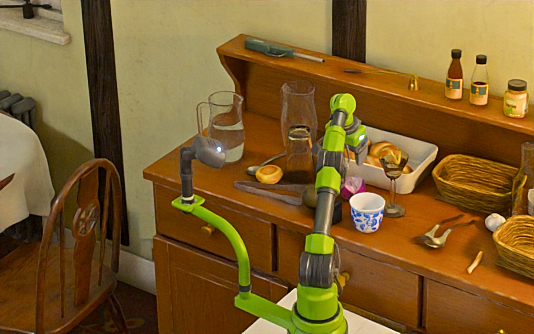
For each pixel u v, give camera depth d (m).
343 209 2.967
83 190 3.146
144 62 3.762
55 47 3.987
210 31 3.547
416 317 2.802
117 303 3.536
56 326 3.256
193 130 3.743
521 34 2.938
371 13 3.178
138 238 4.093
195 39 3.595
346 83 3.111
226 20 3.493
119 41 3.794
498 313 2.655
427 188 3.058
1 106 4.064
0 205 3.449
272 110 3.453
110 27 3.785
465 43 3.041
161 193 3.175
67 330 3.272
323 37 3.303
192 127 3.741
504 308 2.640
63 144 4.148
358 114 3.270
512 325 2.645
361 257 2.835
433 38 3.092
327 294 2.527
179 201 2.724
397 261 2.767
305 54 3.283
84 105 4.008
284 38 3.387
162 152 3.865
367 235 2.853
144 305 4.082
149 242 4.066
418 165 3.160
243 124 3.422
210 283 3.188
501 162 3.053
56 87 4.059
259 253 3.036
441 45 3.085
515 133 2.997
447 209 2.960
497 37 2.980
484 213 2.940
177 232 3.194
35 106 4.162
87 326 3.980
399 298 2.811
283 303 2.880
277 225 2.991
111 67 3.846
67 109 4.067
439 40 3.083
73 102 4.035
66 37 3.902
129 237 4.119
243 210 3.007
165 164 3.205
